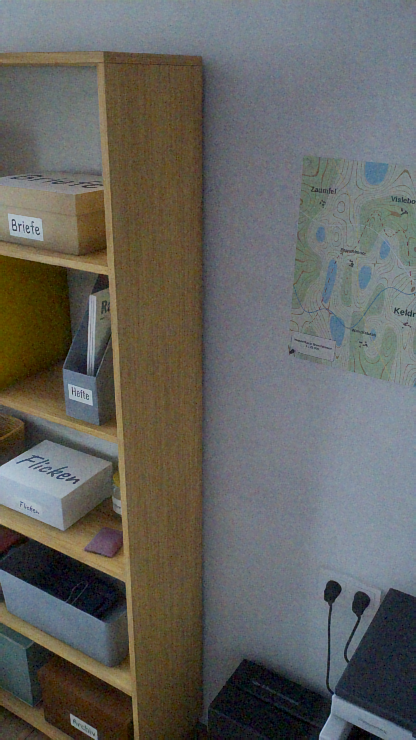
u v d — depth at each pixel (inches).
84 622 68.04
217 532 70.34
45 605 70.90
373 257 51.41
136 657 64.20
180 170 53.31
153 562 63.05
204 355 63.40
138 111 47.52
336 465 59.66
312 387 58.28
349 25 46.85
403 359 52.88
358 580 62.49
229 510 68.37
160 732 72.19
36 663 79.74
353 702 47.85
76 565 81.67
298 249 54.57
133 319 52.27
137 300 52.18
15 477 68.30
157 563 63.74
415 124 46.73
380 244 50.80
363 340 54.15
